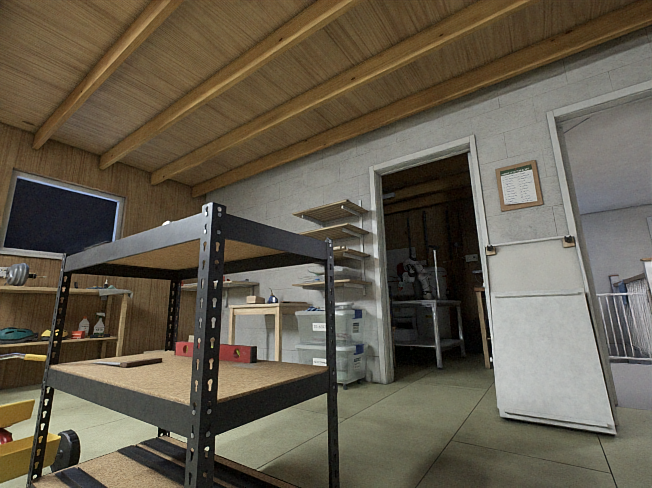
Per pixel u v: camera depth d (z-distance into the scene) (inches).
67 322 129.21
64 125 123.83
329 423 35.74
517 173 95.01
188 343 48.06
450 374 121.72
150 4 75.20
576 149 133.46
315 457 54.99
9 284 108.56
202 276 24.66
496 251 90.84
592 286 85.87
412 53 85.41
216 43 87.60
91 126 124.84
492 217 97.53
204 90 100.79
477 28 76.93
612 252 215.31
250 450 58.31
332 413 34.63
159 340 158.23
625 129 119.00
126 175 156.21
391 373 111.26
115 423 74.34
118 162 153.98
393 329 140.52
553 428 65.85
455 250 213.31
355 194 128.65
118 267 50.99
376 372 111.22
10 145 122.37
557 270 80.59
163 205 169.71
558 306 74.48
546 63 88.46
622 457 52.73
